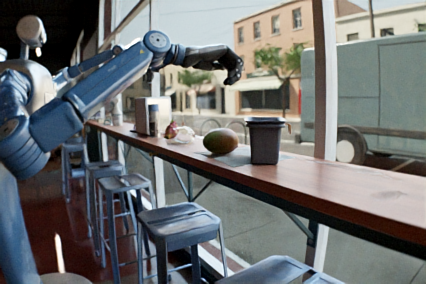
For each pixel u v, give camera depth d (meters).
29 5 5.940
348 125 4.627
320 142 0.940
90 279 1.773
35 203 3.257
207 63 0.822
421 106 3.448
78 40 7.705
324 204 0.523
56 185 4.127
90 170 2.106
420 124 3.489
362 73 4.281
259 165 0.840
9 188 1.039
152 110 1.584
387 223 0.404
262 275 0.749
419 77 3.420
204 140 0.995
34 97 0.933
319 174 0.708
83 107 0.553
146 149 1.571
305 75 5.372
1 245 0.947
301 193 0.575
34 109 0.943
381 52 3.915
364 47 4.171
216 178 0.950
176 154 1.109
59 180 4.430
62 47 10.611
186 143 1.342
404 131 3.721
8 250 0.964
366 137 4.346
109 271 1.904
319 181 0.644
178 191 3.916
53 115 0.512
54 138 0.531
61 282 1.311
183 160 1.059
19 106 0.589
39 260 1.932
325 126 0.915
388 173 0.670
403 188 0.538
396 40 3.650
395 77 3.769
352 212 0.467
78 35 7.621
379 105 4.073
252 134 0.828
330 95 0.913
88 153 6.662
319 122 0.936
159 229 1.079
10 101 0.607
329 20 0.881
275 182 0.655
